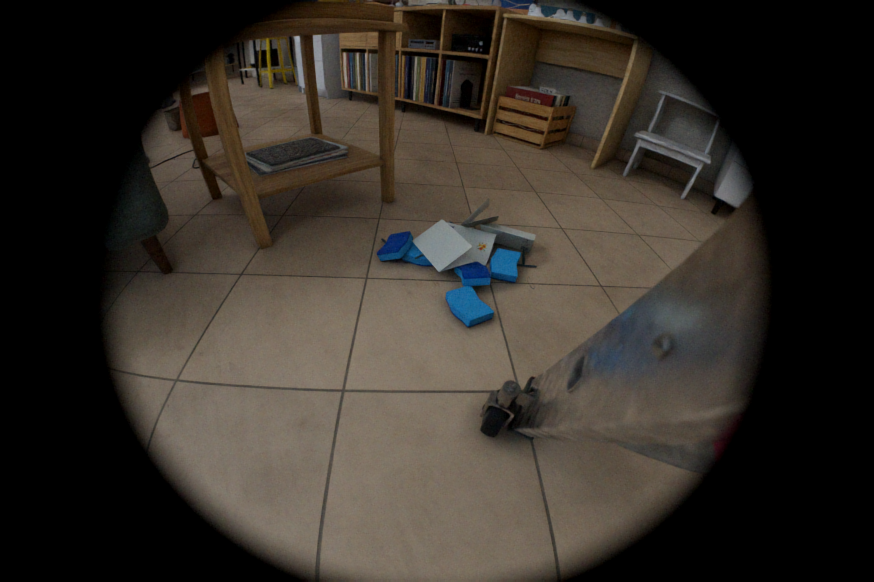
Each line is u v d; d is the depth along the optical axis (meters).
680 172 1.593
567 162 1.596
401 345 0.572
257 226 0.722
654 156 1.659
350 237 0.842
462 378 0.528
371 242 0.831
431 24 1.952
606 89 1.642
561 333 0.628
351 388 0.496
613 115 1.349
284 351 0.538
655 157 1.658
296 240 0.811
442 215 0.986
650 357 0.132
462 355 0.566
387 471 0.402
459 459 0.422
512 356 0.573
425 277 0.734
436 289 0.703
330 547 0.320
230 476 0.367
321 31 0.681
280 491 0.364
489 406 0.429
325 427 0.441
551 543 0.339
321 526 0.338
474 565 0.318
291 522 0.336
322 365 0.524
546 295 0.719
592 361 0.216
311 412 0.457
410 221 0.939
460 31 1.737
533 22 1.416
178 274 0.668
